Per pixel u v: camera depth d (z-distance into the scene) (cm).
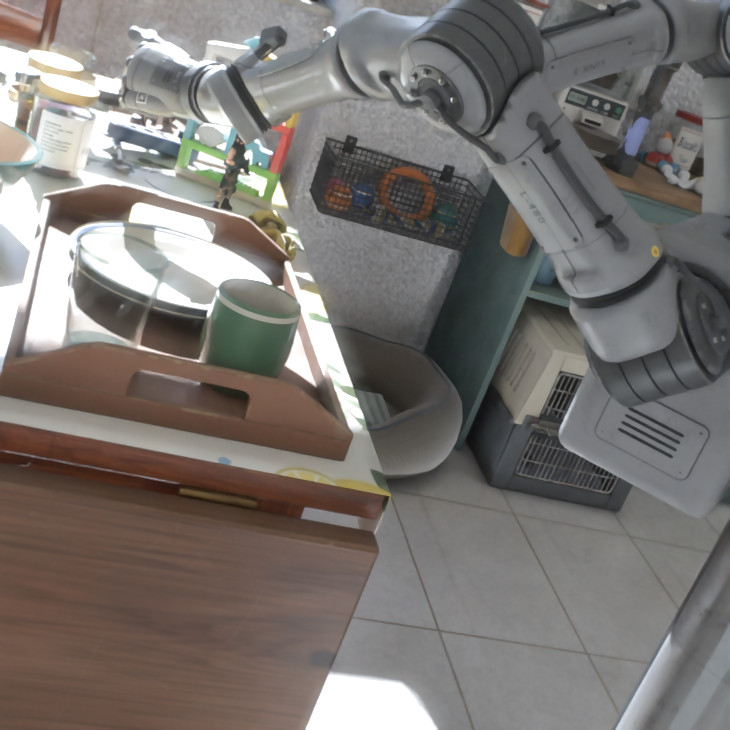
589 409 104.1
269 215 129.9
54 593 78.9
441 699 185.3
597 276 84.4
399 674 187.6
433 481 258.3
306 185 263.7
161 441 79.7
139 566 79.2
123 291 96.6
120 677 83.6
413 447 243.6
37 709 83.5
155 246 109.2
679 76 293.5
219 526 78.9
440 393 258.7
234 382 81.0
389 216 255.2
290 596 83.1
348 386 100.4
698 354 86.3
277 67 97.9
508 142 81.1
